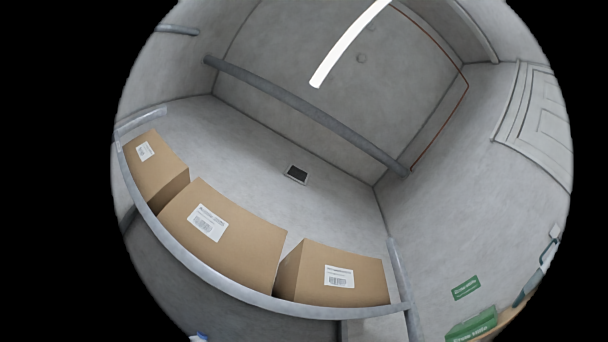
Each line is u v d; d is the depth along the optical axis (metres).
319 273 0.286
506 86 0.498
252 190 0.783
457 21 0.557
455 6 0.355
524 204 0.274
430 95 1.438
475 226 0.571
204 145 0.717
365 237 1.063
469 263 0.461
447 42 1.022
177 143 0.509
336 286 0.274
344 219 1.114
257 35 1.003
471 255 0.483
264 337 0.167
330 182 1.475
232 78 1.234
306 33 1.083
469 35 0.609
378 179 2.003
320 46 1.180
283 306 0.140
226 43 0.894
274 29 1.002
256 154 1.080
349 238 0.959
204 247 0.157
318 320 0.355
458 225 0.698
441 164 1.118
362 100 1.496
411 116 1.580
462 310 0.258
